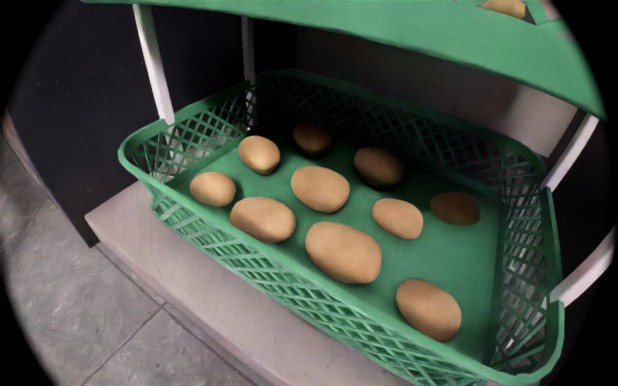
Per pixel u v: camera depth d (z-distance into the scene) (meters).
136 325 0.309
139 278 0.354
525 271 0.248
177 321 0.318
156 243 0.328
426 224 0.361
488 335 0.250
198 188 0.338
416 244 0.335
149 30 0.263
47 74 0.246
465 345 0.246
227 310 0.275
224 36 0.438
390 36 0.087
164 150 0.432
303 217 0.355
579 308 0.228
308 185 0.339
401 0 0.078
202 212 0.221
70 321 0.299
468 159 0.407
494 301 0.275
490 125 0.508
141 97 0.360
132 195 0.384
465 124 0.384
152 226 0.346
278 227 0.289
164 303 0.333
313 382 0.232
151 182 0.244
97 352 0.279
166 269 0.303
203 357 0.292
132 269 0.346
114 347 0.287
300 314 0.256
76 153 0.311
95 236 0.378
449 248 0.333
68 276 0.343
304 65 0.653
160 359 0.285
